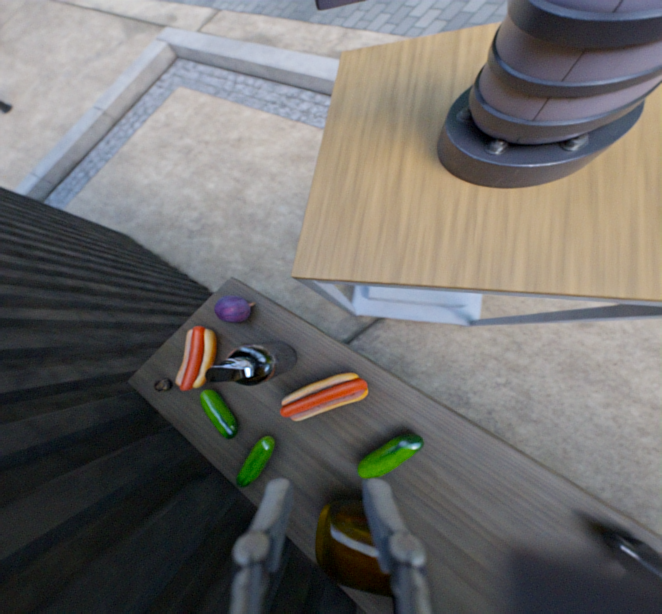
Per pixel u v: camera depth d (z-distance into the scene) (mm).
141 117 2045
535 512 257
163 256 1688
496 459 274
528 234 296
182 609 216
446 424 292
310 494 312
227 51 1760
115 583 200
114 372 423
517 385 1061
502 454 273
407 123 366
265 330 372
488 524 264
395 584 79
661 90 293
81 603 182
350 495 301
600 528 243
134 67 1996
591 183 291
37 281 571
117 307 666
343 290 1332
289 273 1431
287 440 332
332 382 304
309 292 1377
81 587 189
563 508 252
